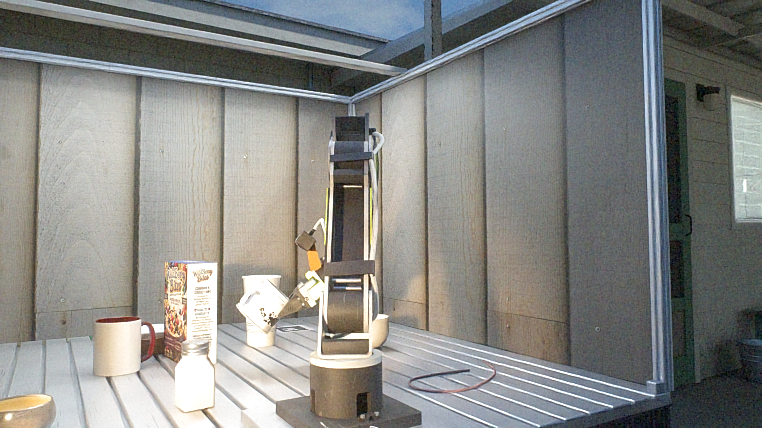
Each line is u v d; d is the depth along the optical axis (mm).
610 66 985
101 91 1435
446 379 956
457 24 3575
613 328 969
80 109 1407
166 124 1515
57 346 1263
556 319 1078
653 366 883
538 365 1056
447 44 4017
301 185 1715
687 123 3747
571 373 992
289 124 1703
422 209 1473
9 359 1132
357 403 720
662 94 900
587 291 1017
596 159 1006
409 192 1528
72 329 1376
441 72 1413
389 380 951
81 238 1395
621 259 958
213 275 1085
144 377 984
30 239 1339
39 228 1349
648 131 899
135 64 4116
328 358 676
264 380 956
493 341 1228
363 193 854
